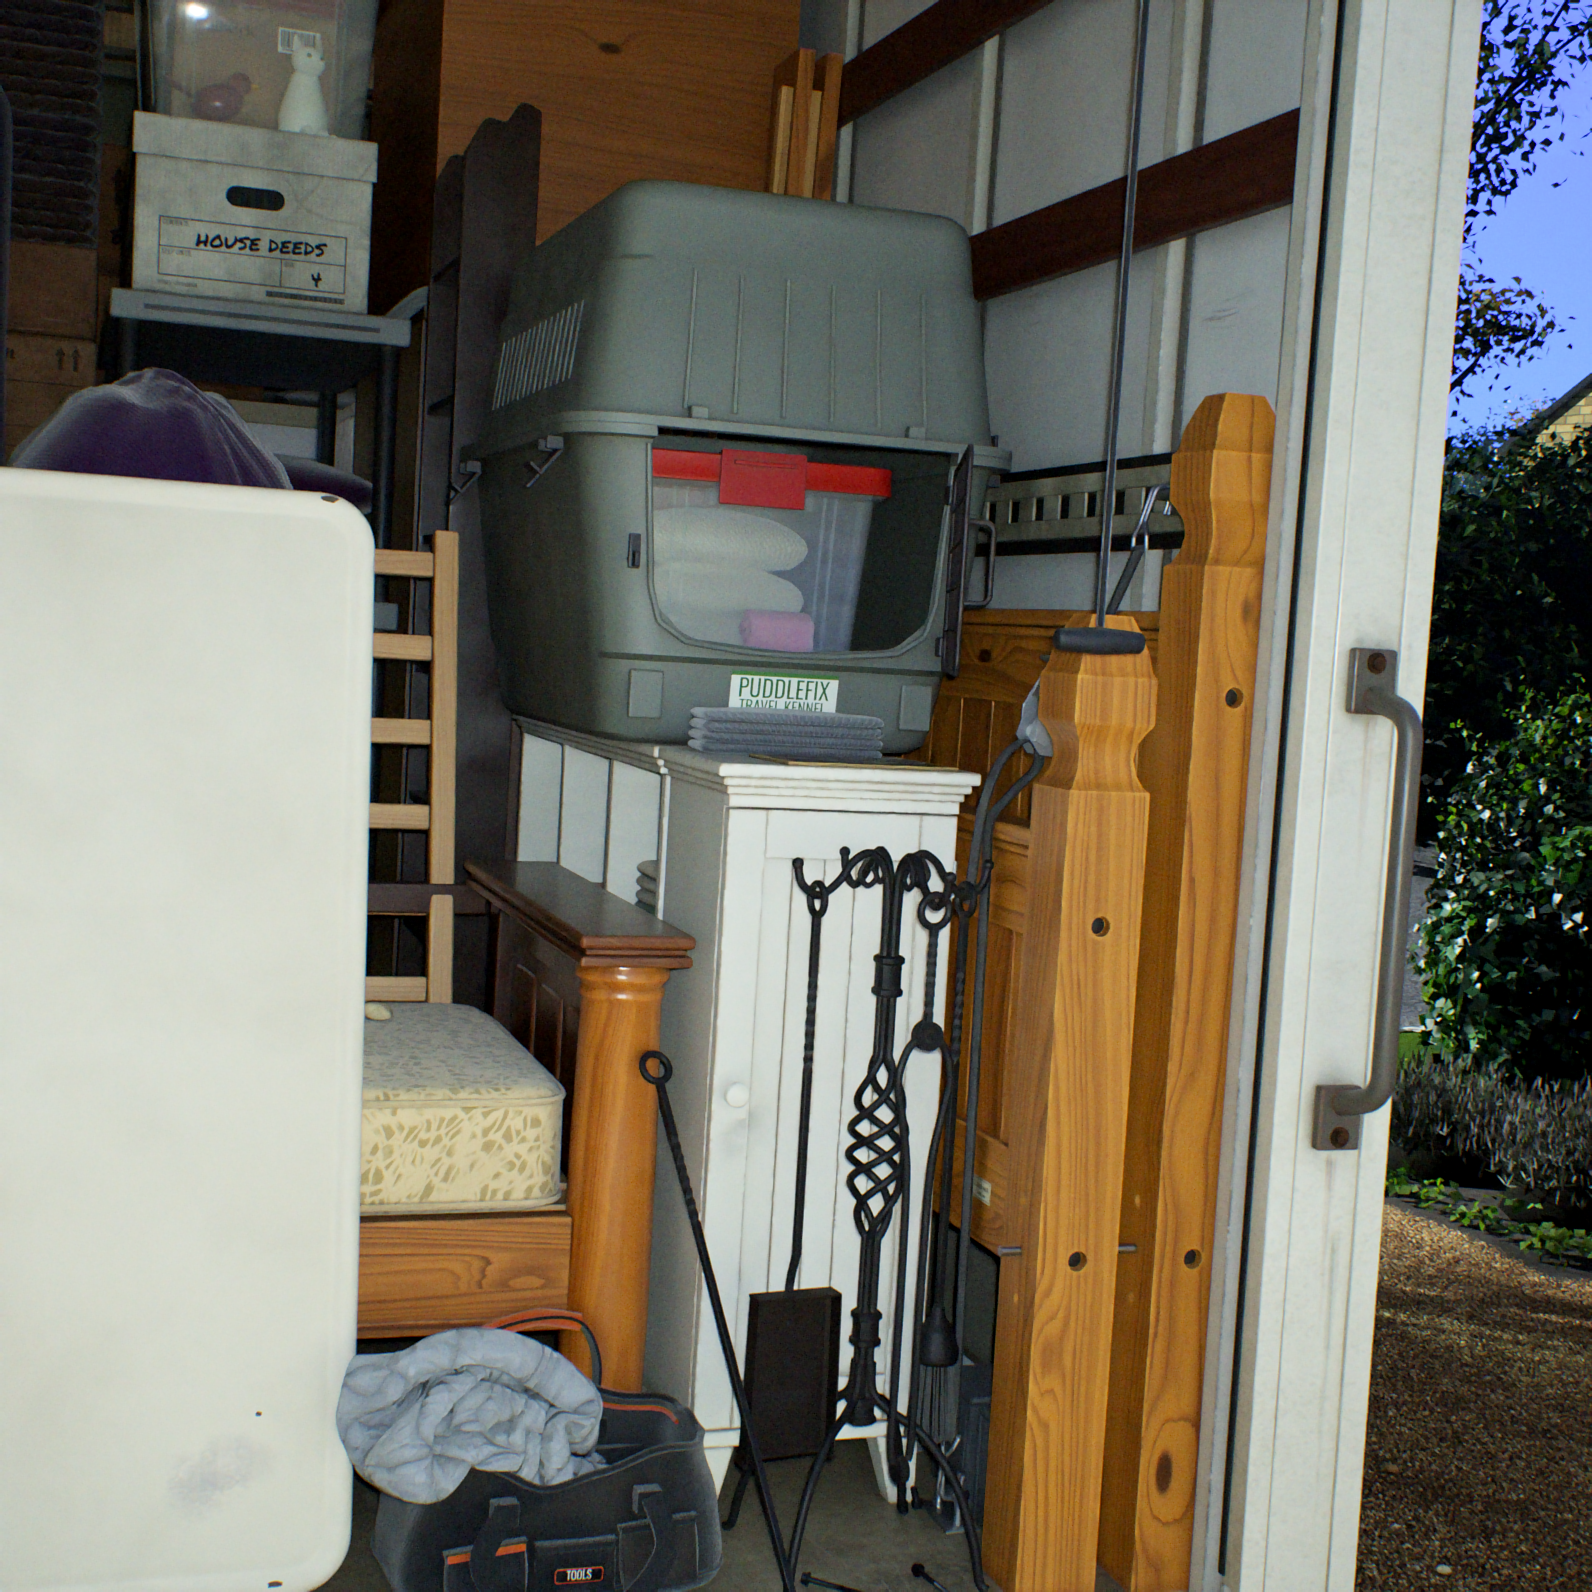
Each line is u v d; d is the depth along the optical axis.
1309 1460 2.212
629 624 2.586
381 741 3.016
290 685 2.229
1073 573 2.819
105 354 3.968
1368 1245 2.207
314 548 2.249
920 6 3.401
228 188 3.473
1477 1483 5.139
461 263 3.263
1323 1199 2.191
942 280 2.684
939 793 2.424
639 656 2.596
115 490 2.190
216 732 2.201
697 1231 2.308
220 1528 2.137
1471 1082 8.245
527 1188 2.401
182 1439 2.133
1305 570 2.146
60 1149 2.120
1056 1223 2.226
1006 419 3.036
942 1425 2.330
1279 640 2.202
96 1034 2.140
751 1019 2.381
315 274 3.526
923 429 2.650
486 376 3.288
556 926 2.454
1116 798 2.206
